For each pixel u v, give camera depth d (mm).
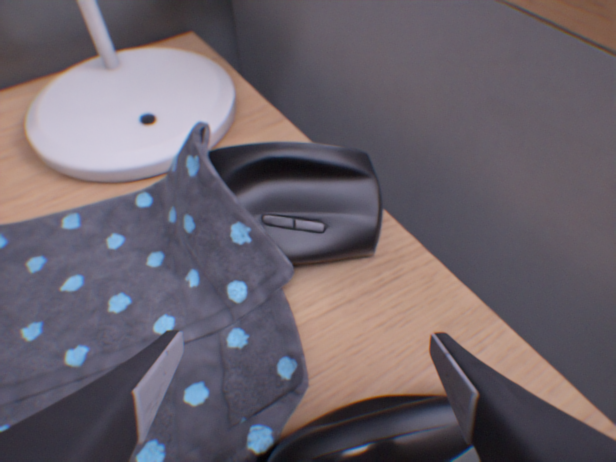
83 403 82
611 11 182
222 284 246
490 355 242
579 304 268
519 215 275
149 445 208
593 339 271
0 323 244
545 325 301
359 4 308
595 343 271
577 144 222
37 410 219
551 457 69
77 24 405
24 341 238
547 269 276
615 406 281
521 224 277
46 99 355
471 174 293
